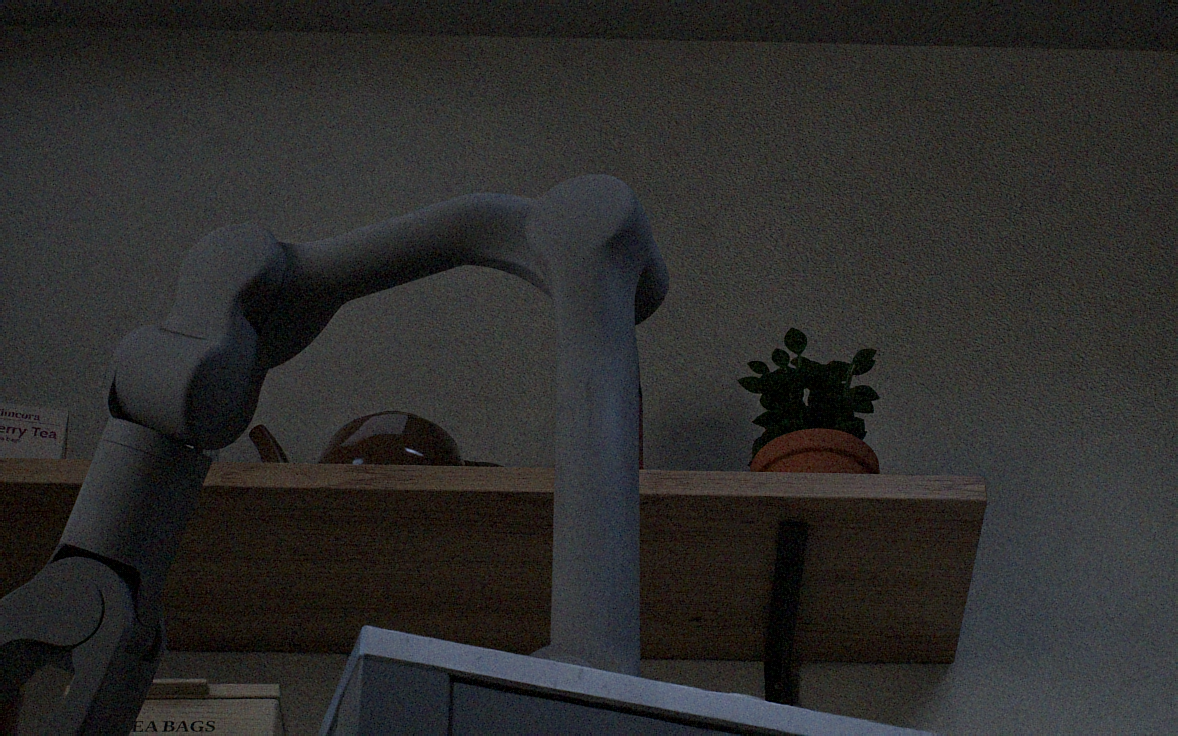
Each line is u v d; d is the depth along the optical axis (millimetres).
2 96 2904
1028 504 2546
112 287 2710
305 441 2575
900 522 2265
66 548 1573
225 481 2234
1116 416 2627
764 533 2276
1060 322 2714
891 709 2377
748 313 2710
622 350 1465
